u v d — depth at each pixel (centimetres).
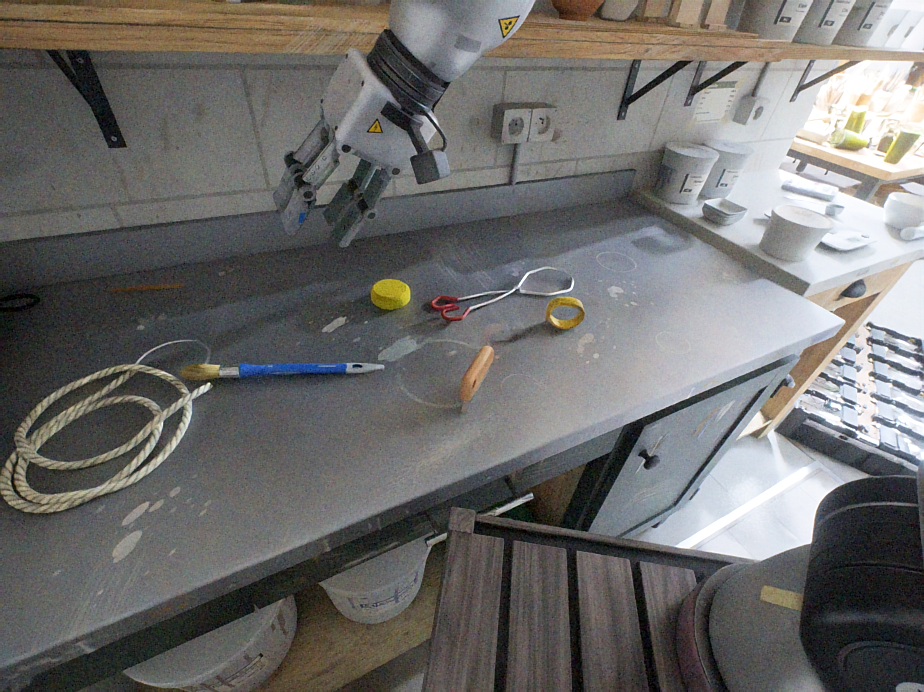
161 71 65.8
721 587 41.8
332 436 55.6
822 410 171.3
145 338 66.5
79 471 49.3
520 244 99.5
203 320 70.7
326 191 87.9
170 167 73.6
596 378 67.6
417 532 62.7
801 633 29.0
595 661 41.1
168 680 68.9
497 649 42.0
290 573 53.5
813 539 33.1
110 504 46.7
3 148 63.1
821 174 462.6
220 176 77.8
